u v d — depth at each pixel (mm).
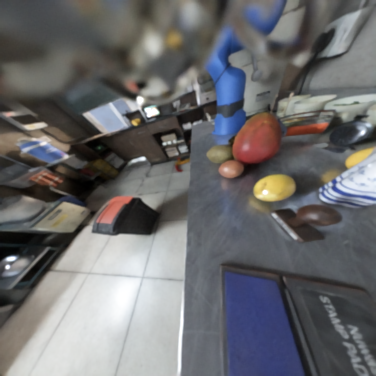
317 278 116
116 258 974
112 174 2386
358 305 94
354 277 110
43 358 629
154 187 1690
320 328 91
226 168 234
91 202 1827
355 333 86
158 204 1373
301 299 104
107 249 1067
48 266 1090
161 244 967
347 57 344
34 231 1216
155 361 529
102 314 710
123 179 2197
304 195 189
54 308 803
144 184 1836
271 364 83
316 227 150
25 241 1305
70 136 1969
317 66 429
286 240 147
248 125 212
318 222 104
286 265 129
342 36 322
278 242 148
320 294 104
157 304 680
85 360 585
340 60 361
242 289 116
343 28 317
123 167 2717
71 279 933
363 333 85
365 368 76
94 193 2050
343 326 89
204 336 106
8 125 1357
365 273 110
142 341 585
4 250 1170
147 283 775
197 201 241
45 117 1699
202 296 127
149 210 1060
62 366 589
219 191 247
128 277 835
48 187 1577
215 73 349
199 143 516
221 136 512
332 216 97
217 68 333
